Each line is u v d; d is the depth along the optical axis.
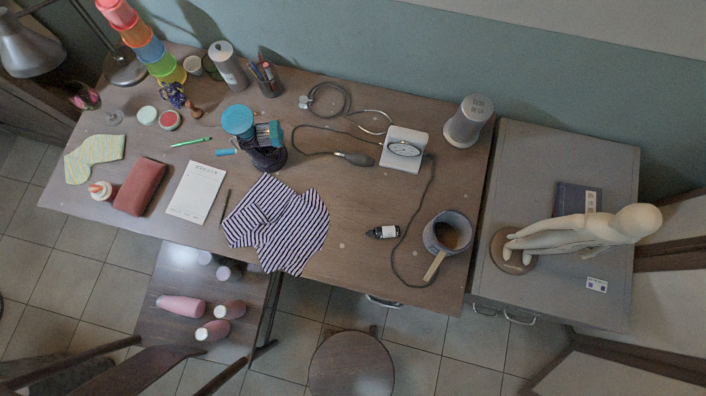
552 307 1.031
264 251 1.060
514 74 0.978
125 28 0.951
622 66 0.856
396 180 1.117
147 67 1.151
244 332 1.266
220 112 1.188
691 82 0.849
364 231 1.078
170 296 1.265
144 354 1.049
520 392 1.597
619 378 1.263
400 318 1.705
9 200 1.893
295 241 1.071
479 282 1.053
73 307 1.746
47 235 1.841
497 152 1.155
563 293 1.041
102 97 1.211
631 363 1.274
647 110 0.981
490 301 1.148
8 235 1.844
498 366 1.644
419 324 1.697
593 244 0.694
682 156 1.145
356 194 1.108
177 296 1.262
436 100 1.185
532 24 0.808
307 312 1.720
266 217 1.074
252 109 1.189
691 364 1.067
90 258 1.806
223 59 1.041
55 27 1.384
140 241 1.824
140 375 0.934
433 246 0.966
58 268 1.796
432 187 1.109
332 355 1.253
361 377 1.233
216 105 1.195
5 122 1.747
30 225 1.856
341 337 1.267
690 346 1.053
